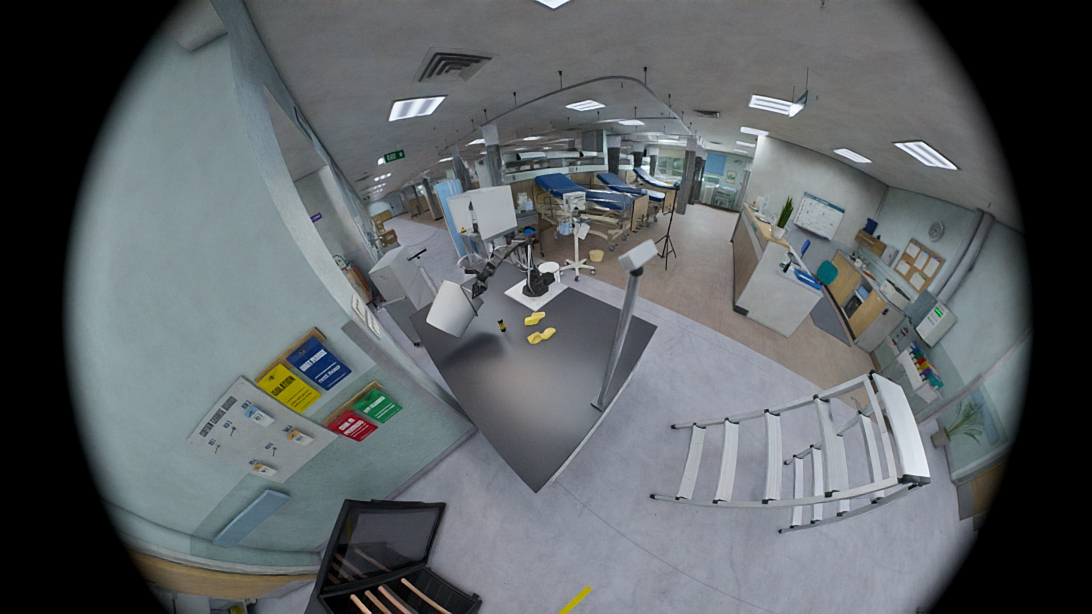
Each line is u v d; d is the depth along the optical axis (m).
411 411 0.833
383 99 0.834
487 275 0.926
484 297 1.458
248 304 0.208
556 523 0.852
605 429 1.299
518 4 0.310
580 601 0.453
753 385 1.268
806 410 0.893
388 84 0.677
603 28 0.498
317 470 0.447
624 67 1.081
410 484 0.997
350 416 0.546
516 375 0.927
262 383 0.251
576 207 2.268
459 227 2.784
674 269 2.849
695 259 3.071
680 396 1.383
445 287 0.920
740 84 0.753
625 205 2.874
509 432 0.719
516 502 0.967
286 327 0.322
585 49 0.748
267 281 0.247
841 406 0.706
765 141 1.873
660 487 0.921
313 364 0.398
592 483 1.026
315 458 0.442
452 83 1.013
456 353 1.064
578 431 0.700
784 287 1.373
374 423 0.678
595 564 0.628
